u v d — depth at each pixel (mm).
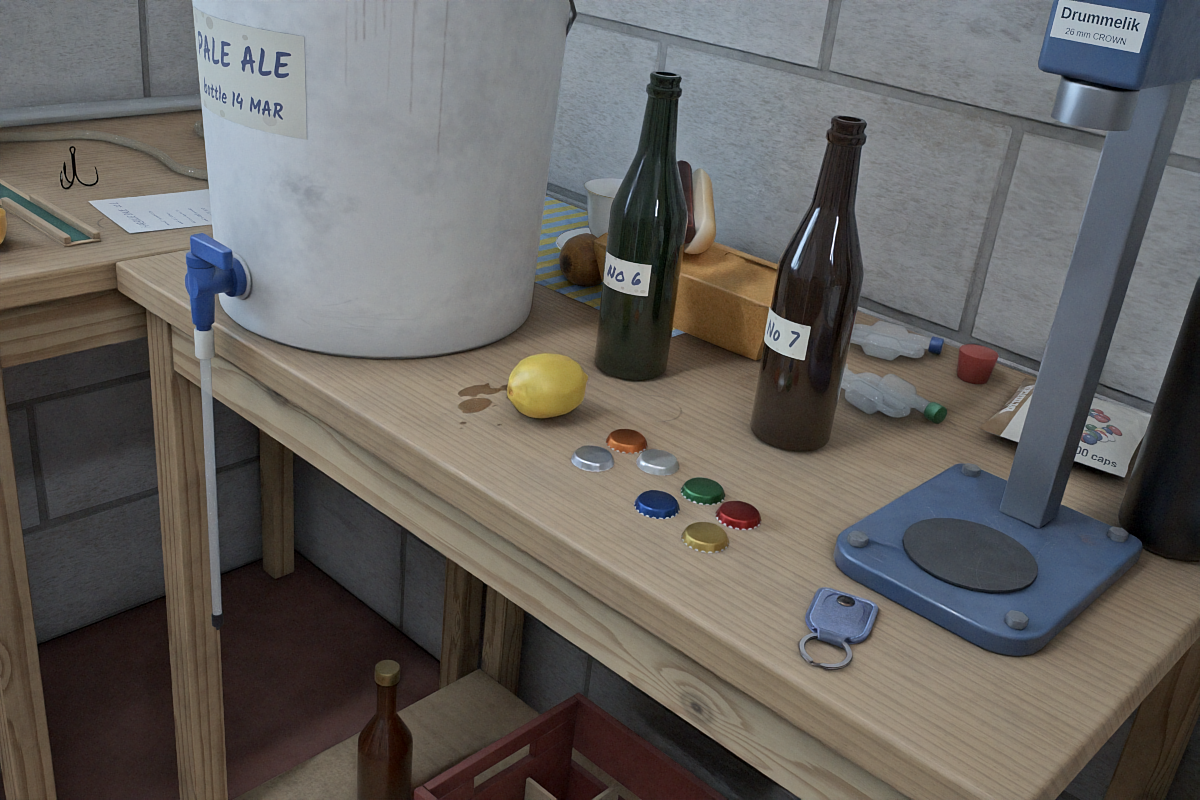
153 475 2051
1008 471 958
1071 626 765
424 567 2031
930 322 1246
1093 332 780
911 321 1262
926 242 1222
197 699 1392
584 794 1539
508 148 997
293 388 999
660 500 845
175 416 1226
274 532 2202
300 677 2002
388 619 2165
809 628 731
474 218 1002
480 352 1068
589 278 1223
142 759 1796
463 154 967
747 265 1136
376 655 2075
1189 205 1038
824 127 1272
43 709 1343
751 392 1048
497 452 900
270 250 997
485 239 1021
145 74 1783
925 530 820
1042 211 1130
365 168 947
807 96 1277
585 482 871
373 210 964
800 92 1282
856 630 727
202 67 986
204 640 1366
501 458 892
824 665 695
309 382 980
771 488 892
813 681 686
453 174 971
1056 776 638
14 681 1302
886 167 1232
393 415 938
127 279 1169
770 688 701
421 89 925
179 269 1178
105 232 1254
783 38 1279
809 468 928
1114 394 1129
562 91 1526
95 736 1829
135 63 1761
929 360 1161
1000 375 1144
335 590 2236
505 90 967
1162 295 1073
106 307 1223
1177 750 1095
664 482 884
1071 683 709
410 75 917
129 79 1764
